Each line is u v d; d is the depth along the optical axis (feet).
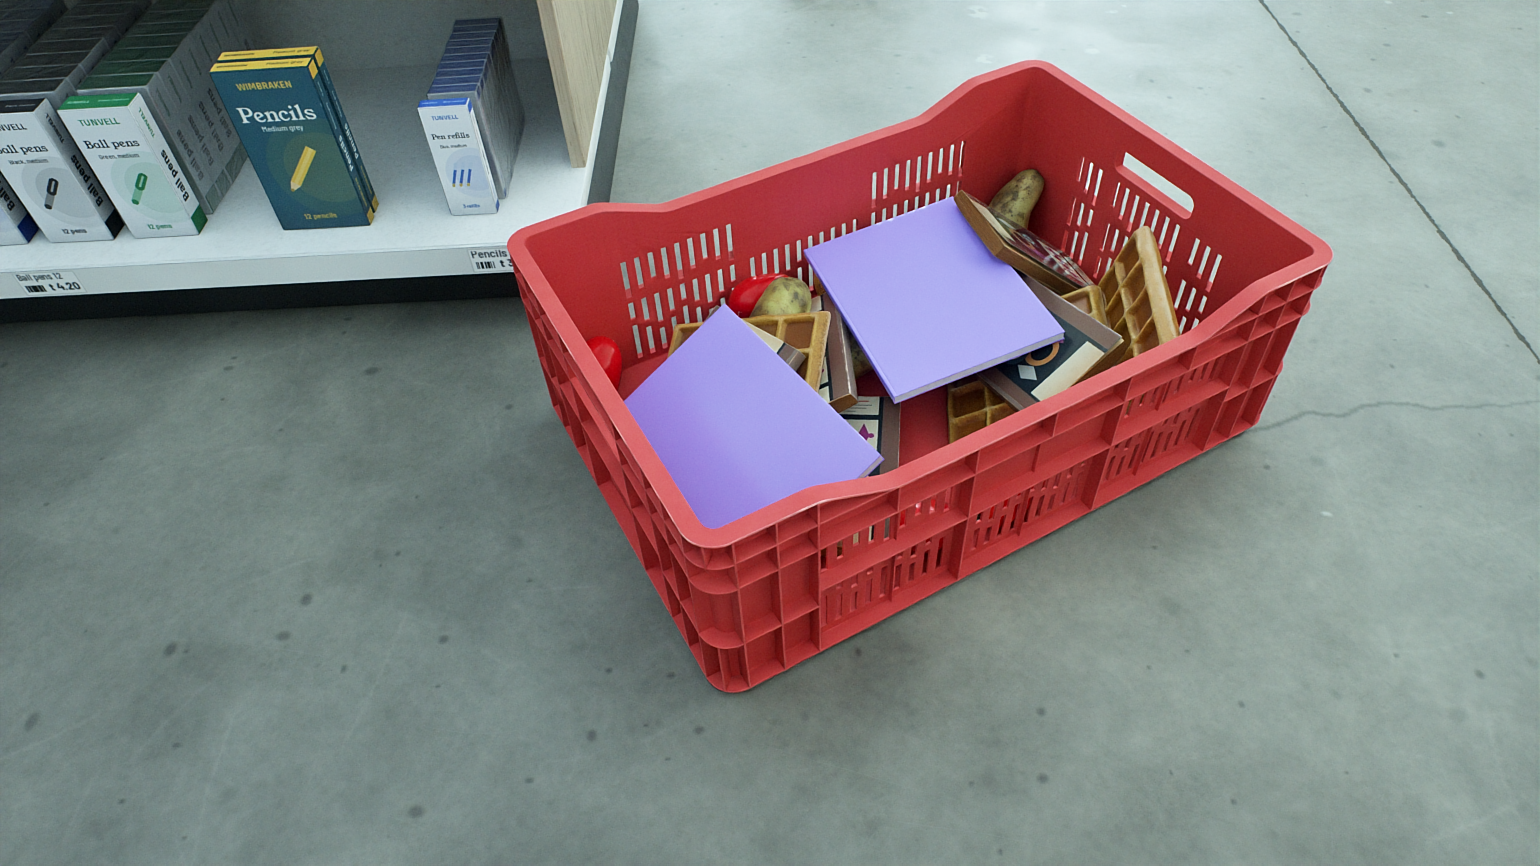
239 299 3.782
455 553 3.042
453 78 3.344
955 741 2.586
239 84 3.107
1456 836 2.375
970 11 5.272
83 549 3.101
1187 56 4.886
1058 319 3.127
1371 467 3.135
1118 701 2.643
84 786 2.582
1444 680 2.644
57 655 2.848
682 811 2.490
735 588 2.318
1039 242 3.578
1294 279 2.697
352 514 3.157
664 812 2.490
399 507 3.169
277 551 3.070
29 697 2.761
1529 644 2.705
